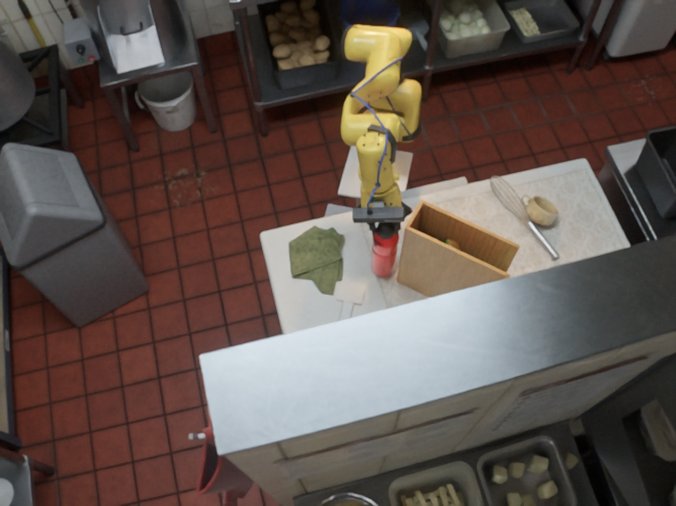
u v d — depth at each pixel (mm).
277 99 2921
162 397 2598
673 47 3366
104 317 2757
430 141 3111
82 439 2525
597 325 776
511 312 787
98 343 2705
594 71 3293
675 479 1151
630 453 1163
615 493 1573
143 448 2506
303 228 1947
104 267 2465
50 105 2740
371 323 787
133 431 2537
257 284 2806
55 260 2261
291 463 893
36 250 2159
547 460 1259
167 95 3235
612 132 3115
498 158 3059
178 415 2562
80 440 2524
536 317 783
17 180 2064
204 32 3231
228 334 2710
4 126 2649
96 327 2737
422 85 3108
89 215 2183
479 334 776
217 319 2739
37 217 2031
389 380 755
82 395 2608
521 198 1905
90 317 2701
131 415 2566
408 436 938
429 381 753
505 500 1270
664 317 777
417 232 1565
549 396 961
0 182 2160
